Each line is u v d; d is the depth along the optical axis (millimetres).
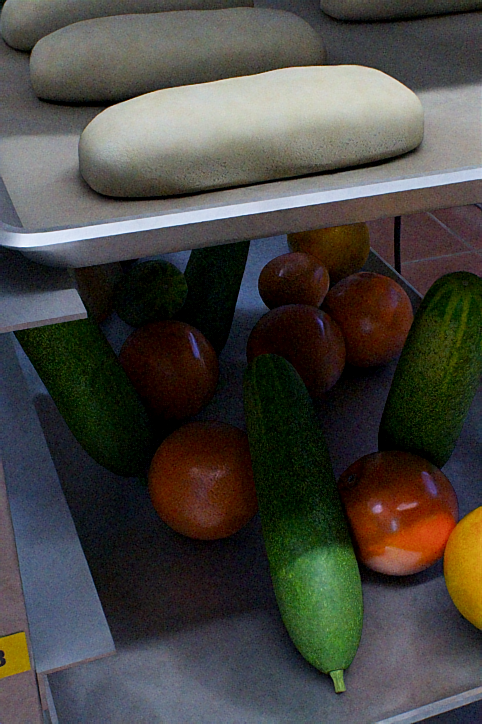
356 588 525
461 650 545
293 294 809
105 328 823
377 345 734
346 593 518
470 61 471
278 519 539
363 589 581
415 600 575
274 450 556
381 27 519
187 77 408
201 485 565
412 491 547
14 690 350
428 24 525
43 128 385
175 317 756
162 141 316
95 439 608
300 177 347
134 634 550
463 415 565
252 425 575
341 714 508
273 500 546
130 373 672
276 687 522
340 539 534
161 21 407
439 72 456
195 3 483
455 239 1841
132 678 525
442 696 517
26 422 473
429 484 553
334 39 498
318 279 814
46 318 271
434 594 579
